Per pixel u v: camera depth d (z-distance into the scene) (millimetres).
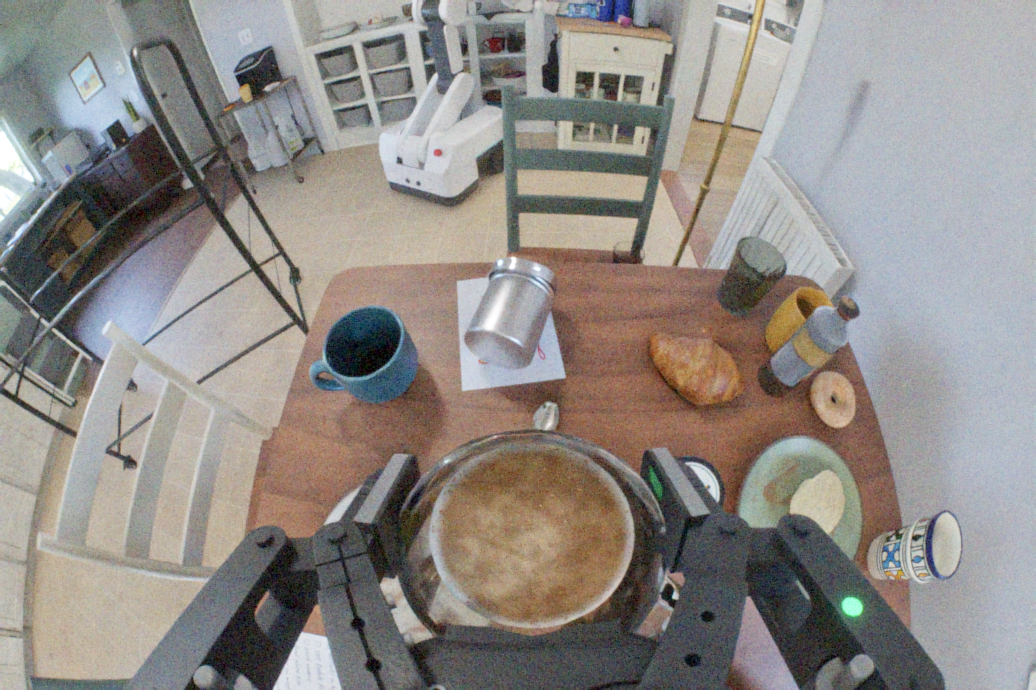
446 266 544
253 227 1892
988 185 223
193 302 1558
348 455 383
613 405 410
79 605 535
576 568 103
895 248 491
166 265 1790
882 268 538
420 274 537
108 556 235
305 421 406
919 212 407
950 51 194
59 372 1052
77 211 1823
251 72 1505
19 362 413
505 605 101
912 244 441
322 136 2276
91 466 259
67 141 1398
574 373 436
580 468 112
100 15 773
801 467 337
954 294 342
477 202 1841
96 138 1663
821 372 415
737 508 311
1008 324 219
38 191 1338
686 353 395
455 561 106
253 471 1060
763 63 1956
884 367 537
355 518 77
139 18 1200
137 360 378
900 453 459
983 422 260
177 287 1645
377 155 2246
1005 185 186
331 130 2228
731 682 217
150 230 2127
